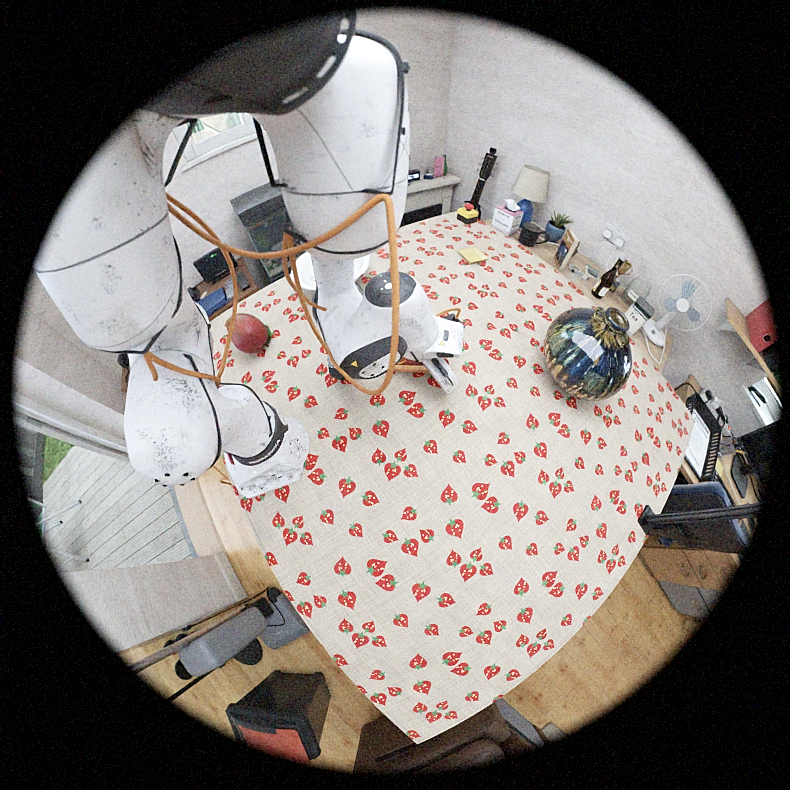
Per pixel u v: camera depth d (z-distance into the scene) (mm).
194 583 765
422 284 744
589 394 451
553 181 893
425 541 441
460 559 421
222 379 614
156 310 130
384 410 565
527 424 539
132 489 1244
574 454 501
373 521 461
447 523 455
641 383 577
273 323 694
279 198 763
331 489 490
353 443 533
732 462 536
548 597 365
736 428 568
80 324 84
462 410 560
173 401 178
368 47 60
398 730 498
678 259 595
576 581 372
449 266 786
